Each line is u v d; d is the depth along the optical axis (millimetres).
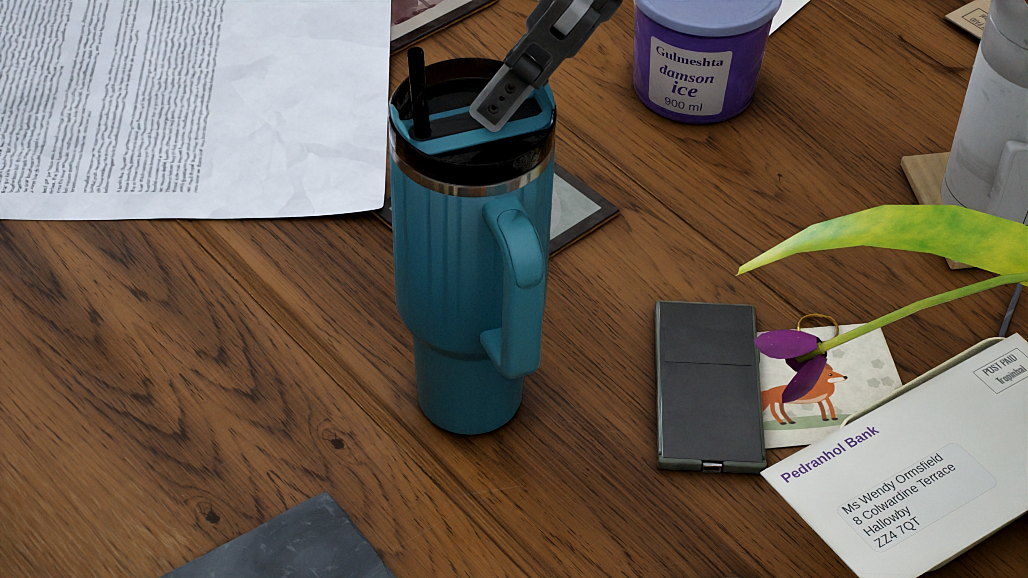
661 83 1393
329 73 1444
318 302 1266
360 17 1491
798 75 1461
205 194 1341
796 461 1086
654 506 1144
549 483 1155
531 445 1178
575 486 1154
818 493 1069
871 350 1243
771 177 1372
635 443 1181
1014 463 1089
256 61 1454
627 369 1228
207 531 1122
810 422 1195
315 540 1112
